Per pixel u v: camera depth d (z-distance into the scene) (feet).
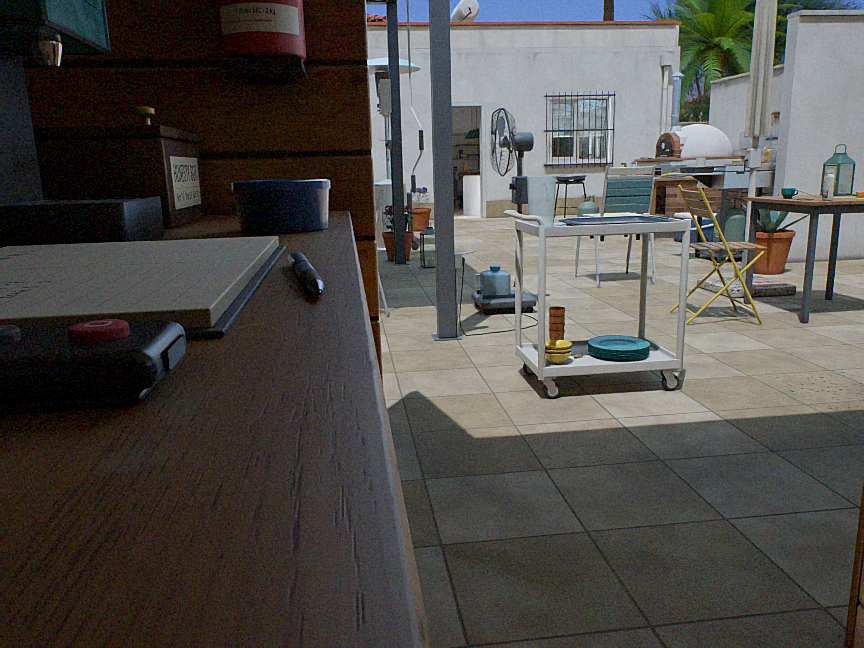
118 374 0.598
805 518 6.293
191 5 3.134
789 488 6.867
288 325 0.916
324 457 0.493
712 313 14.685
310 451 0.505
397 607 0.323
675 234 27.690
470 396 9.844
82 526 0.406
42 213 1.767
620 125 42.324
